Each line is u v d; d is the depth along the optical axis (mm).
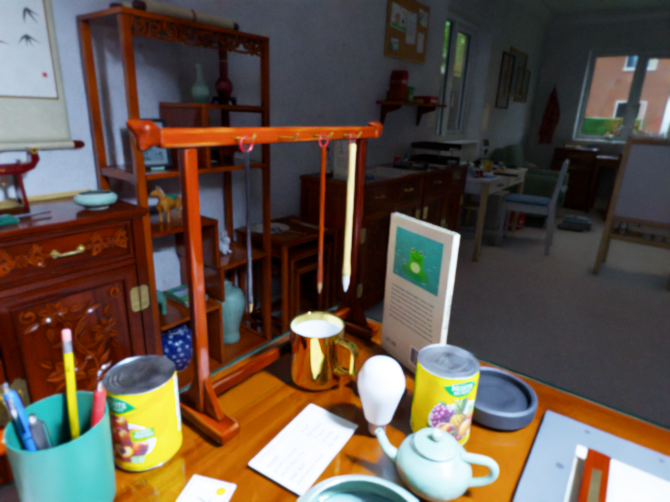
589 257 3972
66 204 1378
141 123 401
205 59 1889
